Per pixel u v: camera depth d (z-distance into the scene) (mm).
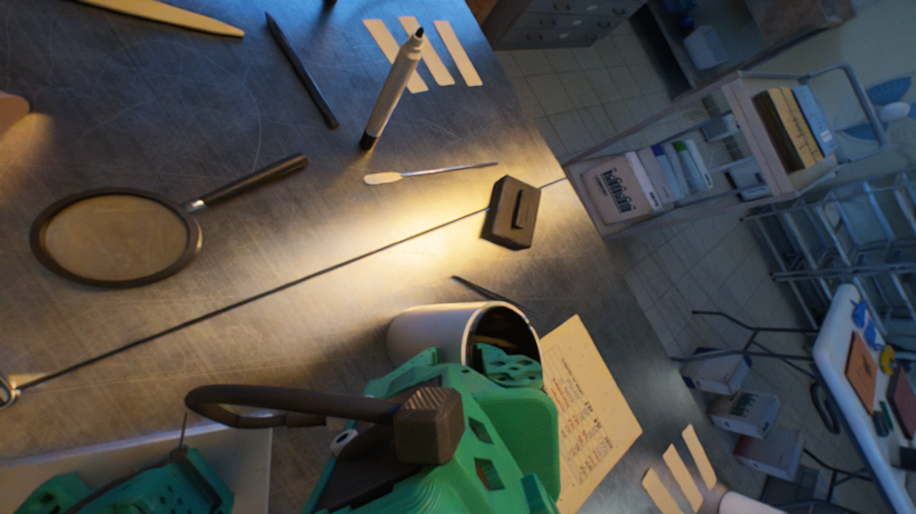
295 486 244
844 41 2267
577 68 2154
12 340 196
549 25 1672
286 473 244
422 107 379
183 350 232
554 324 400
